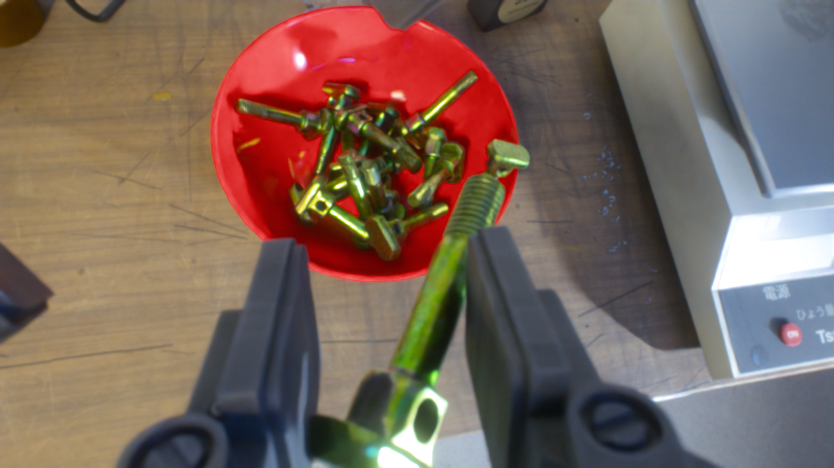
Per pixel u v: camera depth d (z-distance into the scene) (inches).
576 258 18.00
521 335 2.95
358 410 3.95
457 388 15.99
